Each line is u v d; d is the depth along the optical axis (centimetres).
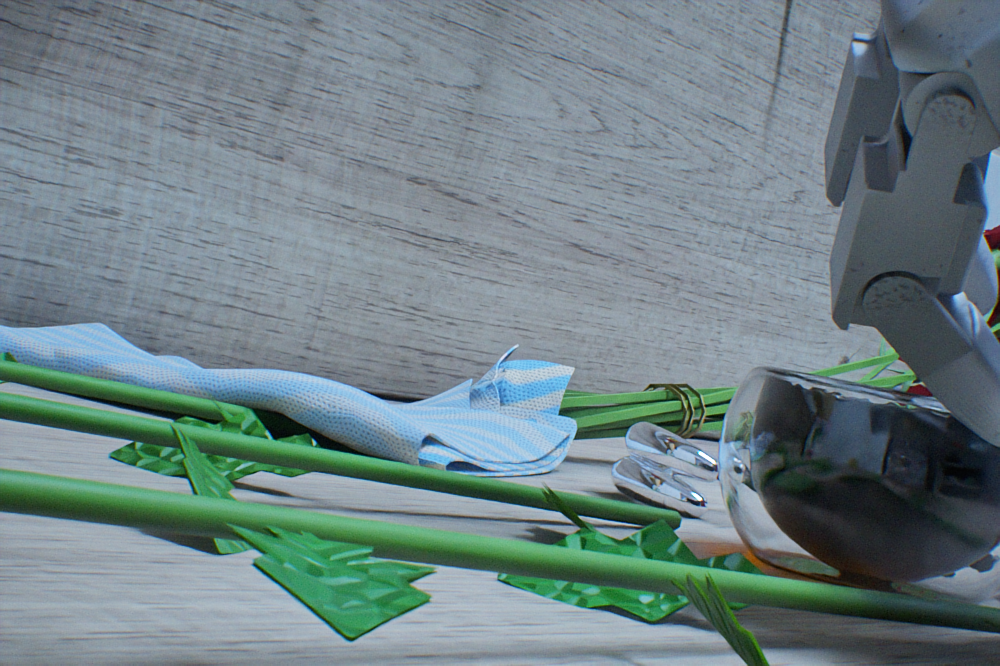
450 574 36.1
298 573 20.7
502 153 93.2
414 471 44.0
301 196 83.5
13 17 71.0
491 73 91.7
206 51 78.2
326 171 84.4
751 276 111.8
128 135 75.9
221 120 79.4
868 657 35.7
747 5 107.1
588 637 31.8
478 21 90.4
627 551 36.6
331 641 27.1
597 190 99.4
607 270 101.2
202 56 78.1
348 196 85.7
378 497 47.0
